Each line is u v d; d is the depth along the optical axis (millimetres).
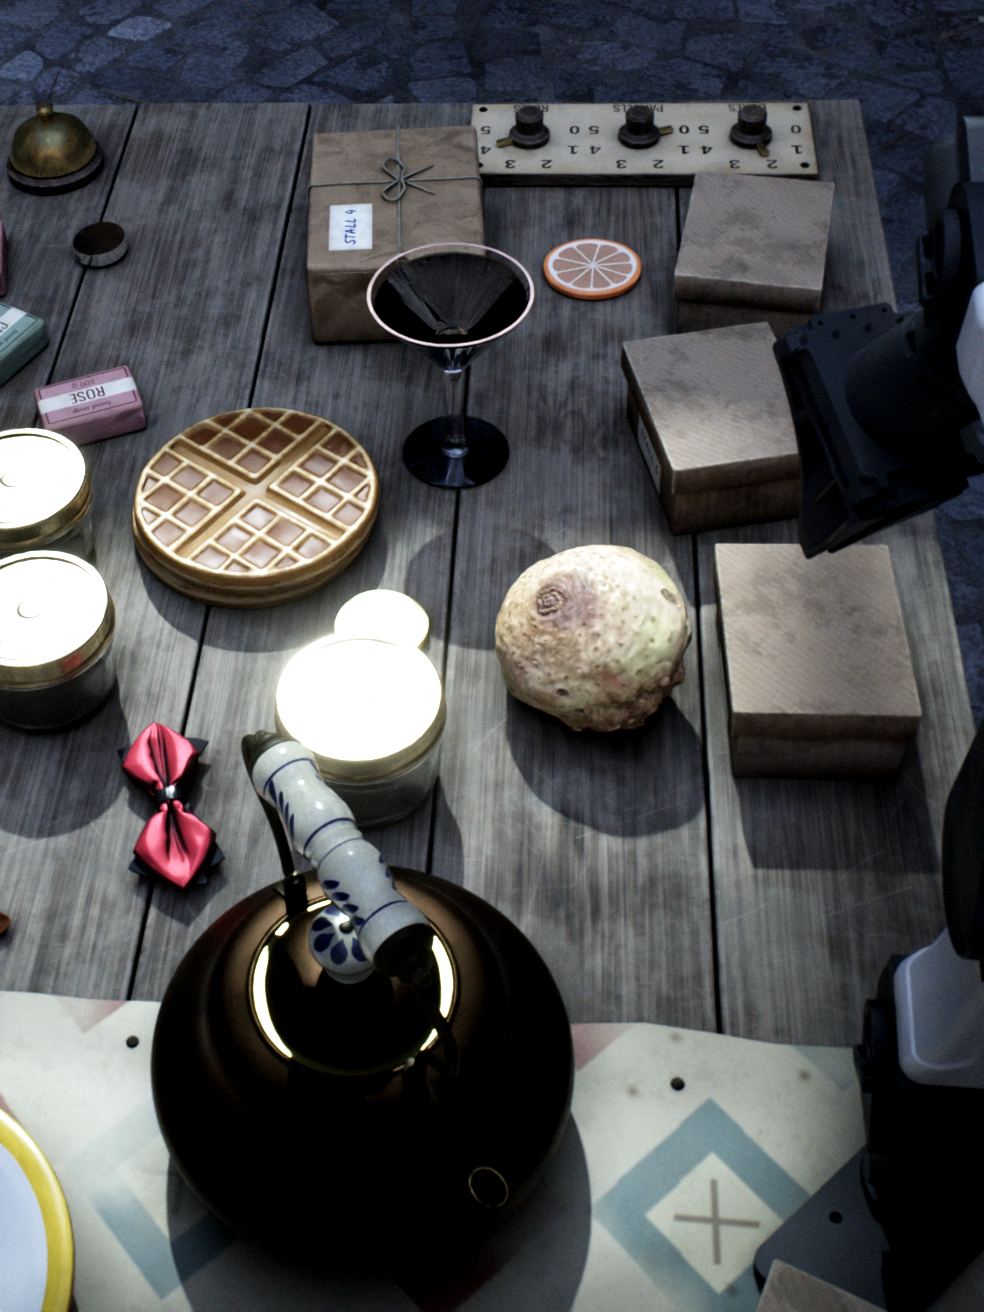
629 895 1125
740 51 3220
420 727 1130
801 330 939
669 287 1547
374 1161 918
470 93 3200
